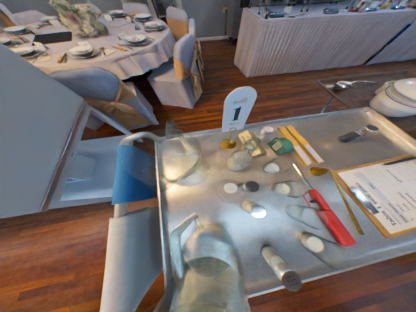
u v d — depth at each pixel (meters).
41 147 0.502
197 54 1.462
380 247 0.263
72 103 0.681
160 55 1.175
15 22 1.344
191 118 1.587
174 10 1.427
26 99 0.496
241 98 0.194
